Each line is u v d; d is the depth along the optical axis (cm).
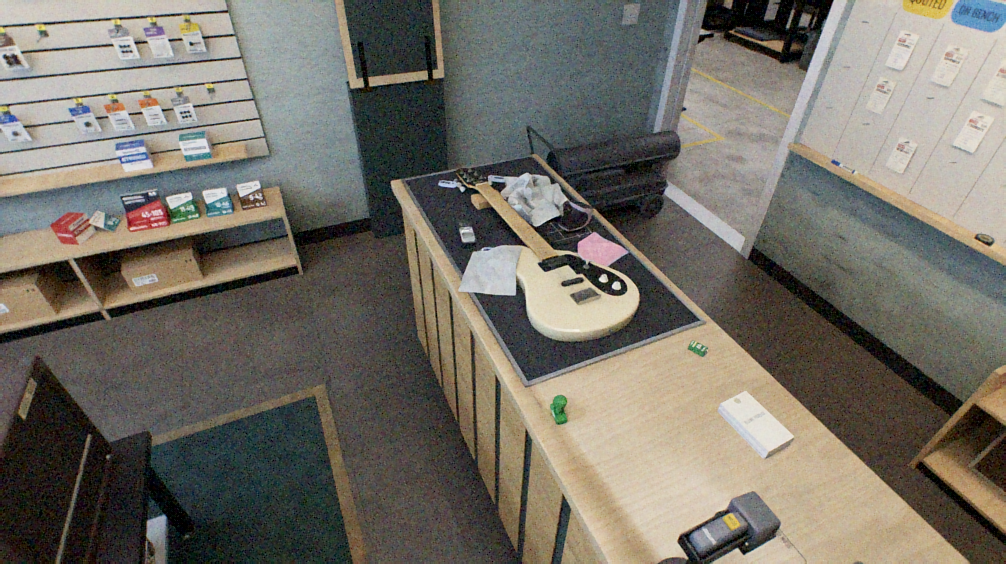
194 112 251.6
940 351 240.5
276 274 299.0
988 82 198.5
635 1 325.6
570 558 124.7
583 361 133.7
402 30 265.9
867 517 105.6
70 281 279.8
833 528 103.7
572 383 129.1
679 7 328.7
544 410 122.7
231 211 274.1
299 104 277.2
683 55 345.4
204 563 183.3
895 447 229.4
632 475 110.9
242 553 186.3
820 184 273.6
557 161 306.2
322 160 300.0
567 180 335.5
